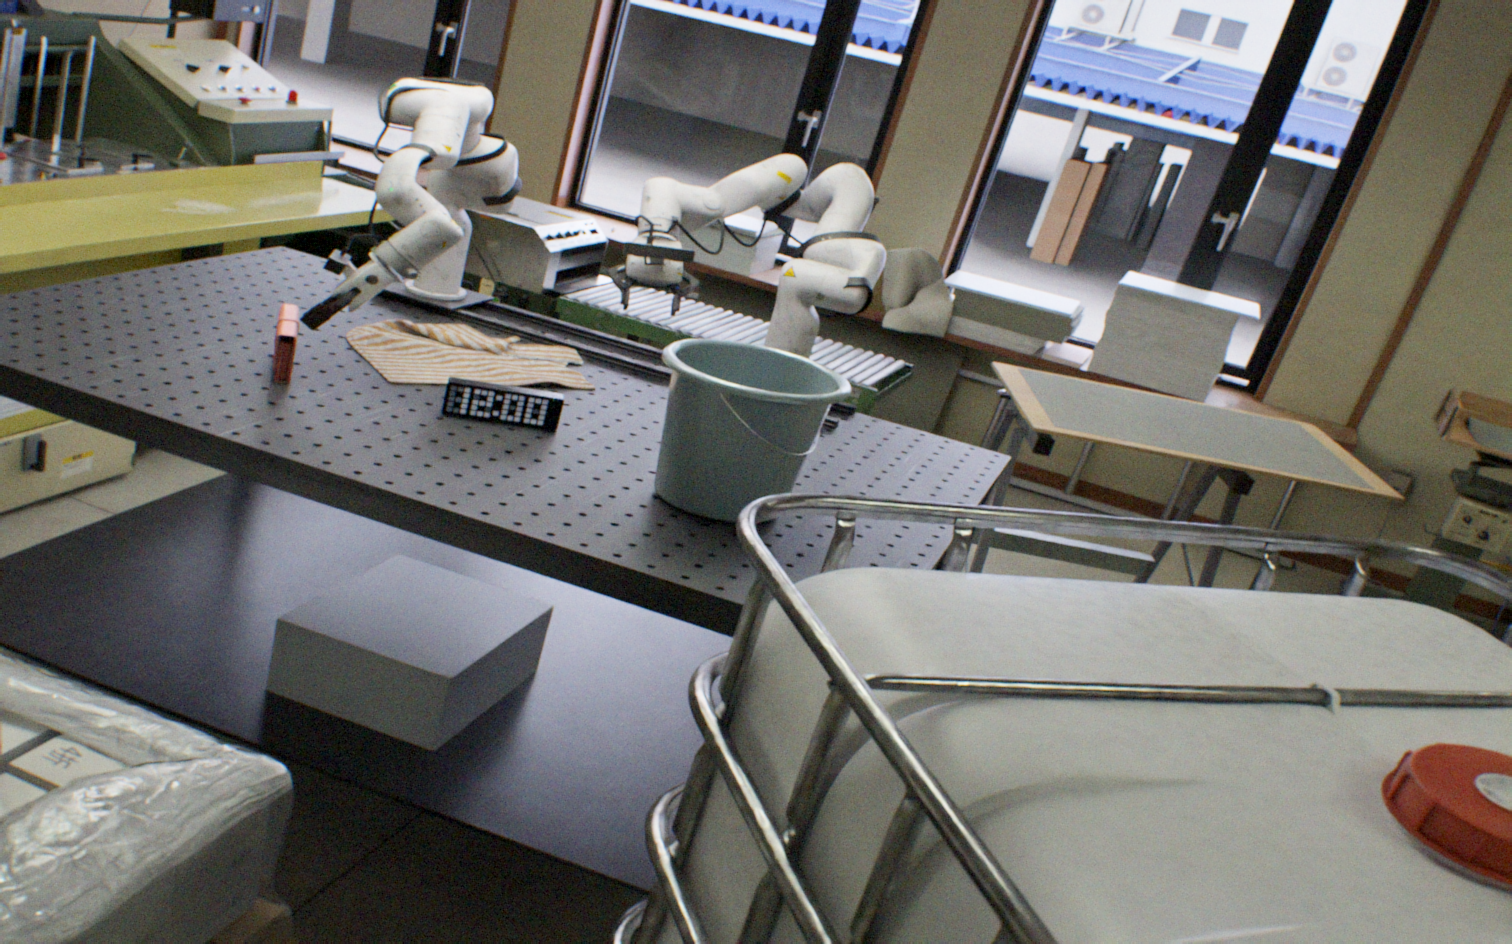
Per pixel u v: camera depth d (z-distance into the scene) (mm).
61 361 2243
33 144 3820
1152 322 4814
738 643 1408
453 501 2045
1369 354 4839
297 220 3871
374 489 2039
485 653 2483
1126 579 4578
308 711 2476
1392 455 4918
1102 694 1279
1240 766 1210
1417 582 4554
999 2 4874
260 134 4177
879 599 1397
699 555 2046
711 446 2116
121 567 2819
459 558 3187
